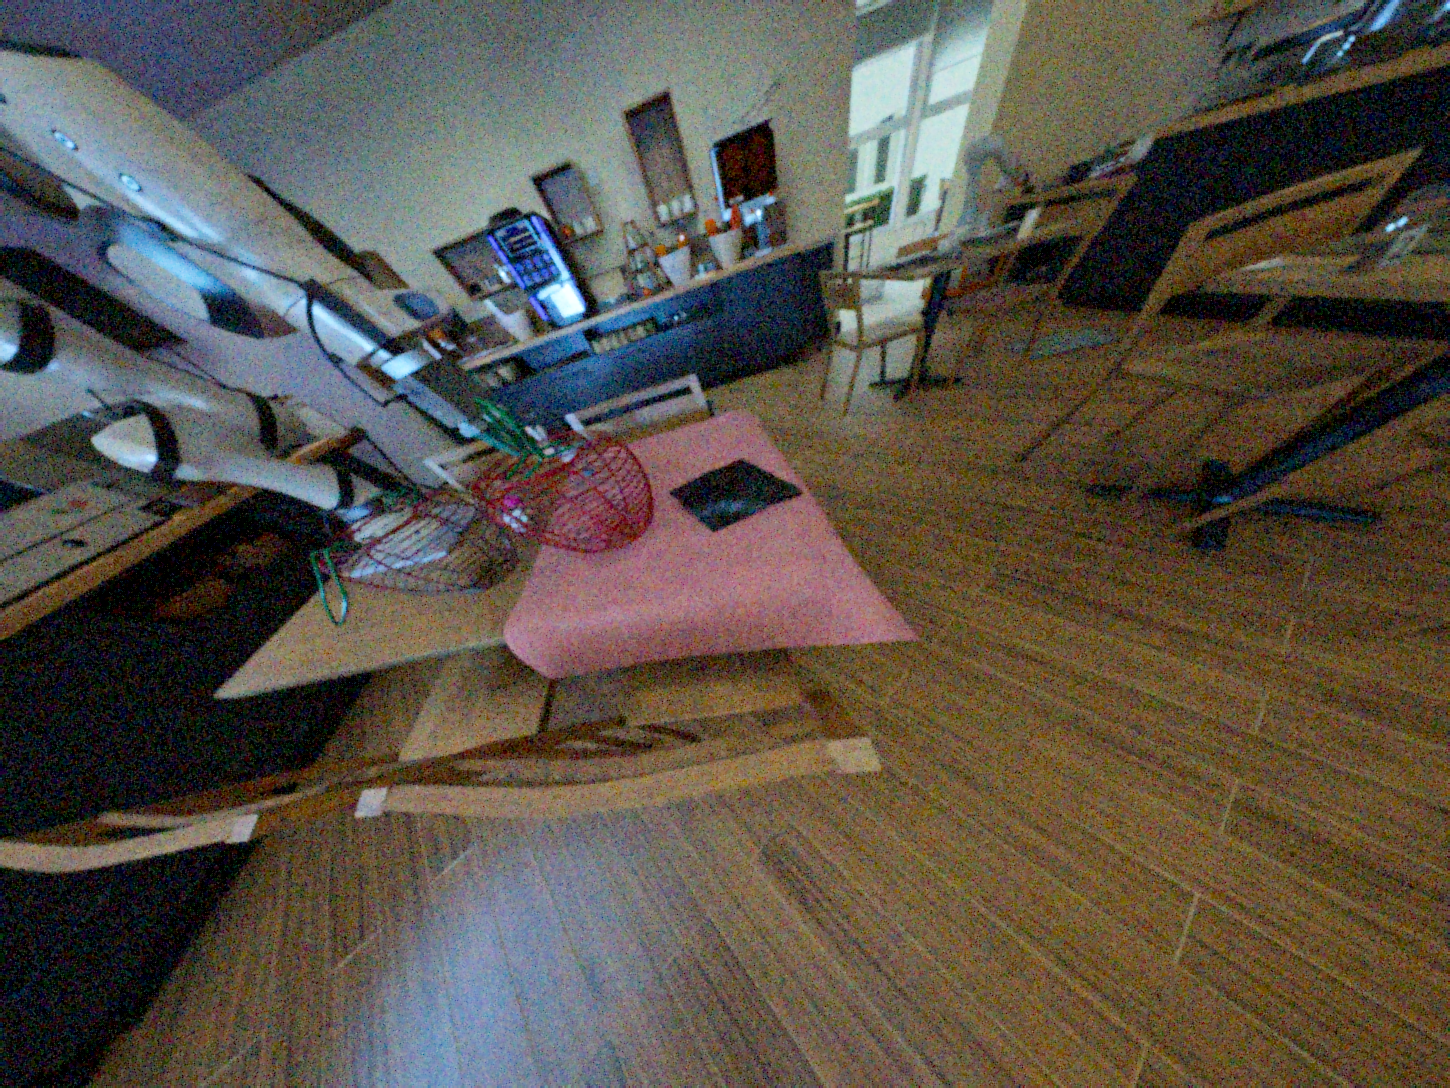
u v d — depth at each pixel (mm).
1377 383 794
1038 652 860
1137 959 522
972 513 1242
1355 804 570
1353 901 509
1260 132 1396
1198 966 505
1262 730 659
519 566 586
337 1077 660
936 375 2108
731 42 1845
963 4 3344
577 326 2500
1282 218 727
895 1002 553
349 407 2395
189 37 1470
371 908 851
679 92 1967
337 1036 701
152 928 843
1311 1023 455
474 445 1025
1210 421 818
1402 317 1283
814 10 1792
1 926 702
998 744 751
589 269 2640
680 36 1810
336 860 960
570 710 1104
